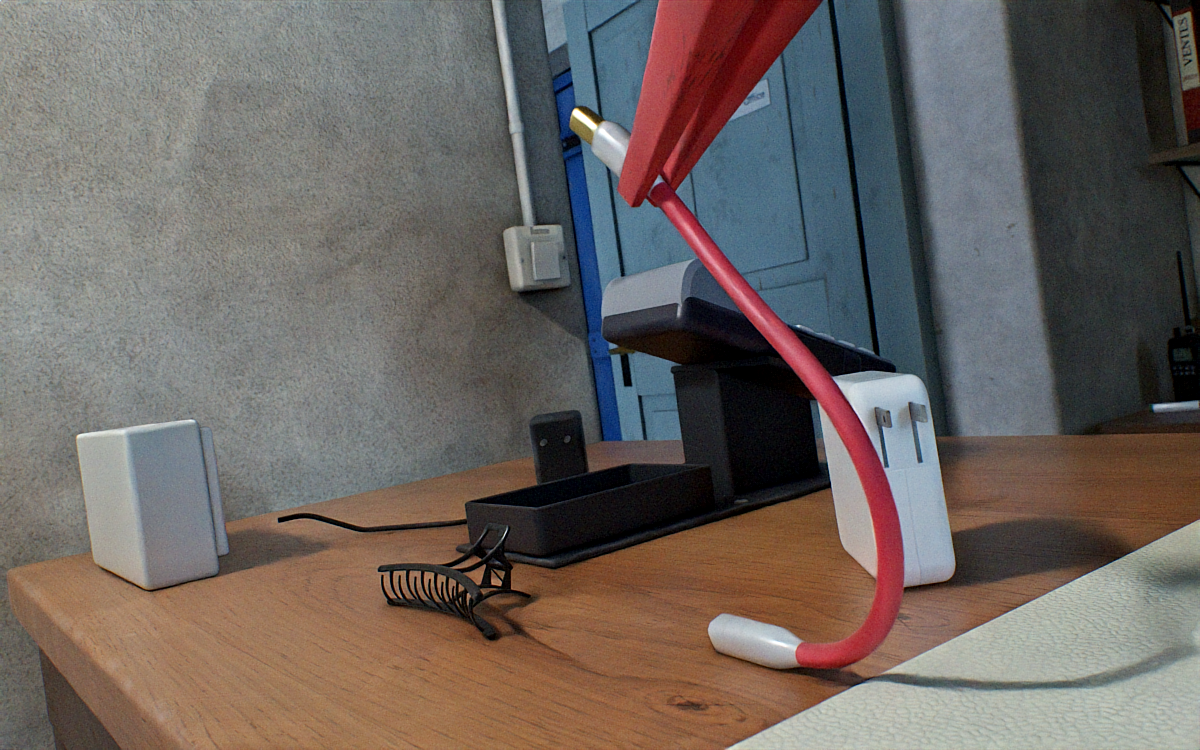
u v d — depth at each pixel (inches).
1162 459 22.44
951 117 78.67
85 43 36.82
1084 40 81.19
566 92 164.65
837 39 86.03
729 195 99.00
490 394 45.87
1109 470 22.04
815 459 26.38
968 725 9.55
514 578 19.46
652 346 25.18
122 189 37.23
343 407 41.65
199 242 38.75
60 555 35.18
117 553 26.39
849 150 85.98
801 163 90.95
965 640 11.92
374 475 42.24
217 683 15.24
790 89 91.03
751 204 96.57
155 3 38.41
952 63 78.08
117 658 17.77
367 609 18.70
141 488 24.02
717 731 10.61
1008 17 74.69
